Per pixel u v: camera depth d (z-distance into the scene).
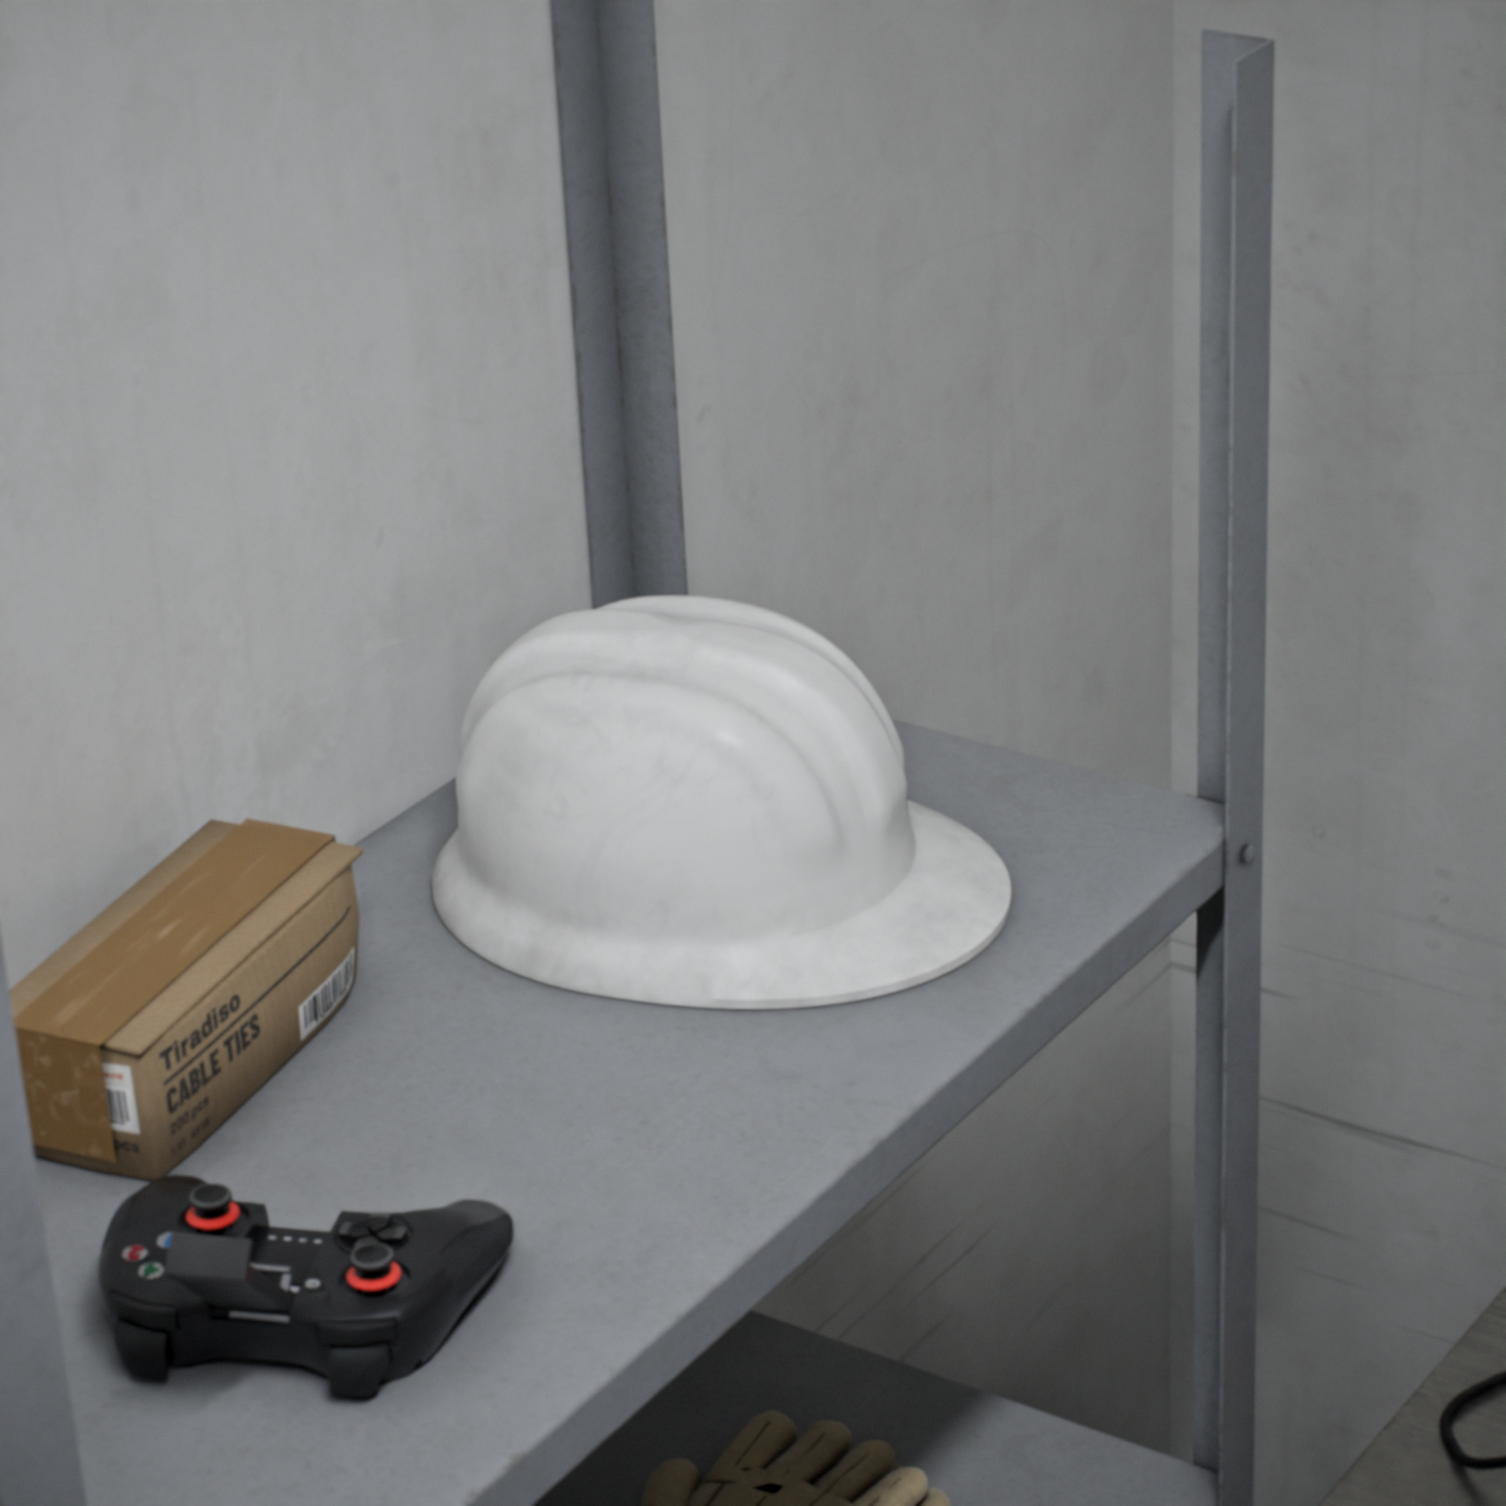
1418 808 2.753
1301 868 2.828
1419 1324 2.940
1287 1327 3.012
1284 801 2.812
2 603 1.813
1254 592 1.984
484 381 2.075
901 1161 1.819
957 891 1.958
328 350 1.964
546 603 2.167
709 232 2.215
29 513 1.814
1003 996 1.900
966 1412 2.311
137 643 1.896
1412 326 2.600
